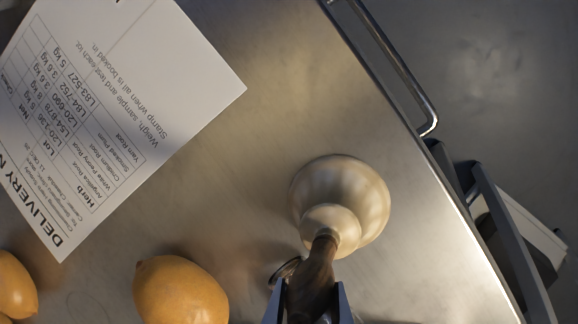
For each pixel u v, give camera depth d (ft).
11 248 1.570
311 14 1.078
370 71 1.102
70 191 1.392
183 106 1.216
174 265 1.231
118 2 1.161
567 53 3.377
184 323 1.174
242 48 1.139
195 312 1.184
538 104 3.589
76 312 1.582
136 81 1.222
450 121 3.817
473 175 3.701
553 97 3.534
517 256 2.296
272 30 1.109
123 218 1.381
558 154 3.672
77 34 1.216
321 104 1.142
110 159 1.318
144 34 1.175
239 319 1.406
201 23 1.140
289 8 1.084
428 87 3.770
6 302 1.382
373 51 3.777
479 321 1.238
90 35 1.208
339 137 1.159
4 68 1.313
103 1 1.168
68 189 1.392
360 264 1.257
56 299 1.589
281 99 1.160
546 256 3.464
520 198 3.878
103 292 1.506
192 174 1.279
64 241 1.468
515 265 2.258
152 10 1.149
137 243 1.399
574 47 3.338
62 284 1.550
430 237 1.190
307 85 1.135
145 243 1.392
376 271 1.254
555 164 3.706
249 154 1.224
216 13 1.124
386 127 1.126
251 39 1.127
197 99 1.201
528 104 3.612
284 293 0.790
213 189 1.279
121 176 1.328
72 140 1.329
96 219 1.401
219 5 1.116
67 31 1.220
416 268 1.226
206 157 1.253
